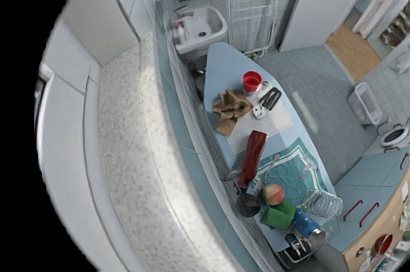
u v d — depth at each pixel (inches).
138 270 2.72
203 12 38.81
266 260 16.61
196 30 40.07
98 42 5.39
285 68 71.39
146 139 5.91
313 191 19.73
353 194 33.94
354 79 75.47
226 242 7.93
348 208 29.19
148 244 4.05
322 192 19.29
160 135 6.06
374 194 26.10
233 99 22.72
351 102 65.51
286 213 17.12
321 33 68.78
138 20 7.64
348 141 61.04
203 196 9.66
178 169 5.71
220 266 4.17
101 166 4.86
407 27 77.36
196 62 58.25
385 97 53.15
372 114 63.47
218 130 22.59
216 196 13.70
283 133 23.83
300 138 23.72
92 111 5.34
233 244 8.93
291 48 74.29
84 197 2.43
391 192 20.78
